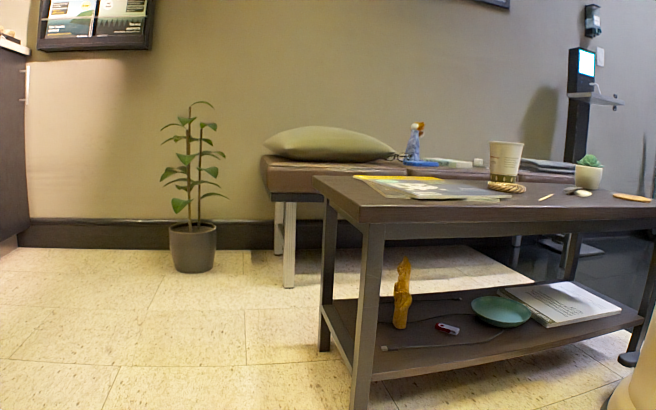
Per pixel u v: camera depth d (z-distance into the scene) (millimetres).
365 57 1726
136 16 1396
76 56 1437
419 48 1774
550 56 1951
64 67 1432
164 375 785
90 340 877
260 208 1749
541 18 1896
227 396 741
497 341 746
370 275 596
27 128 1438
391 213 556
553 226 674
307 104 1709
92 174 1548
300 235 1797
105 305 1081
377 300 608
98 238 1587
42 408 602
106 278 1288
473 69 1857
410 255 1796
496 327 809
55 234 1535
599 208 657
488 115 1923
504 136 1968
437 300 952
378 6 1693
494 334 777
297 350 945
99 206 1580
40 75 1411
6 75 1228
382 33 1722
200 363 850
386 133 1817
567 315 828
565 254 1626
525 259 1778
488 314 860
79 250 1556
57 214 1538
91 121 1506
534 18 1886
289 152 1252
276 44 1628
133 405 670
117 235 1605
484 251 1903
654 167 2185
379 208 551
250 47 1606
